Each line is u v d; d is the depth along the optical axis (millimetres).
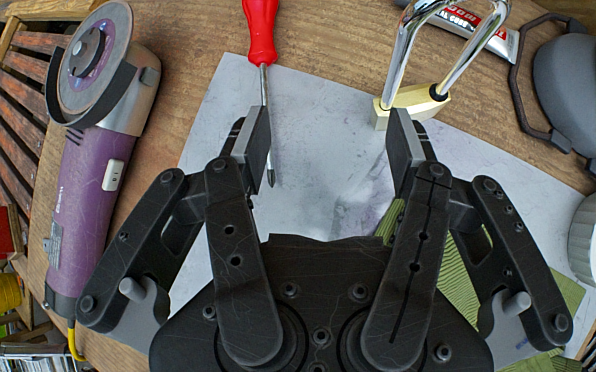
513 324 54
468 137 184
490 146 181
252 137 100
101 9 169
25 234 293
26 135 302
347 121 202
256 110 114
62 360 1349
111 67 159
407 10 67
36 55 491
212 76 230
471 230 86
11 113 324
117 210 247
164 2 249
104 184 202
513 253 61
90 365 1268
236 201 71
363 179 198
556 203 167
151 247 72
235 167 88
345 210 200
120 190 247
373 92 203
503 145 182
